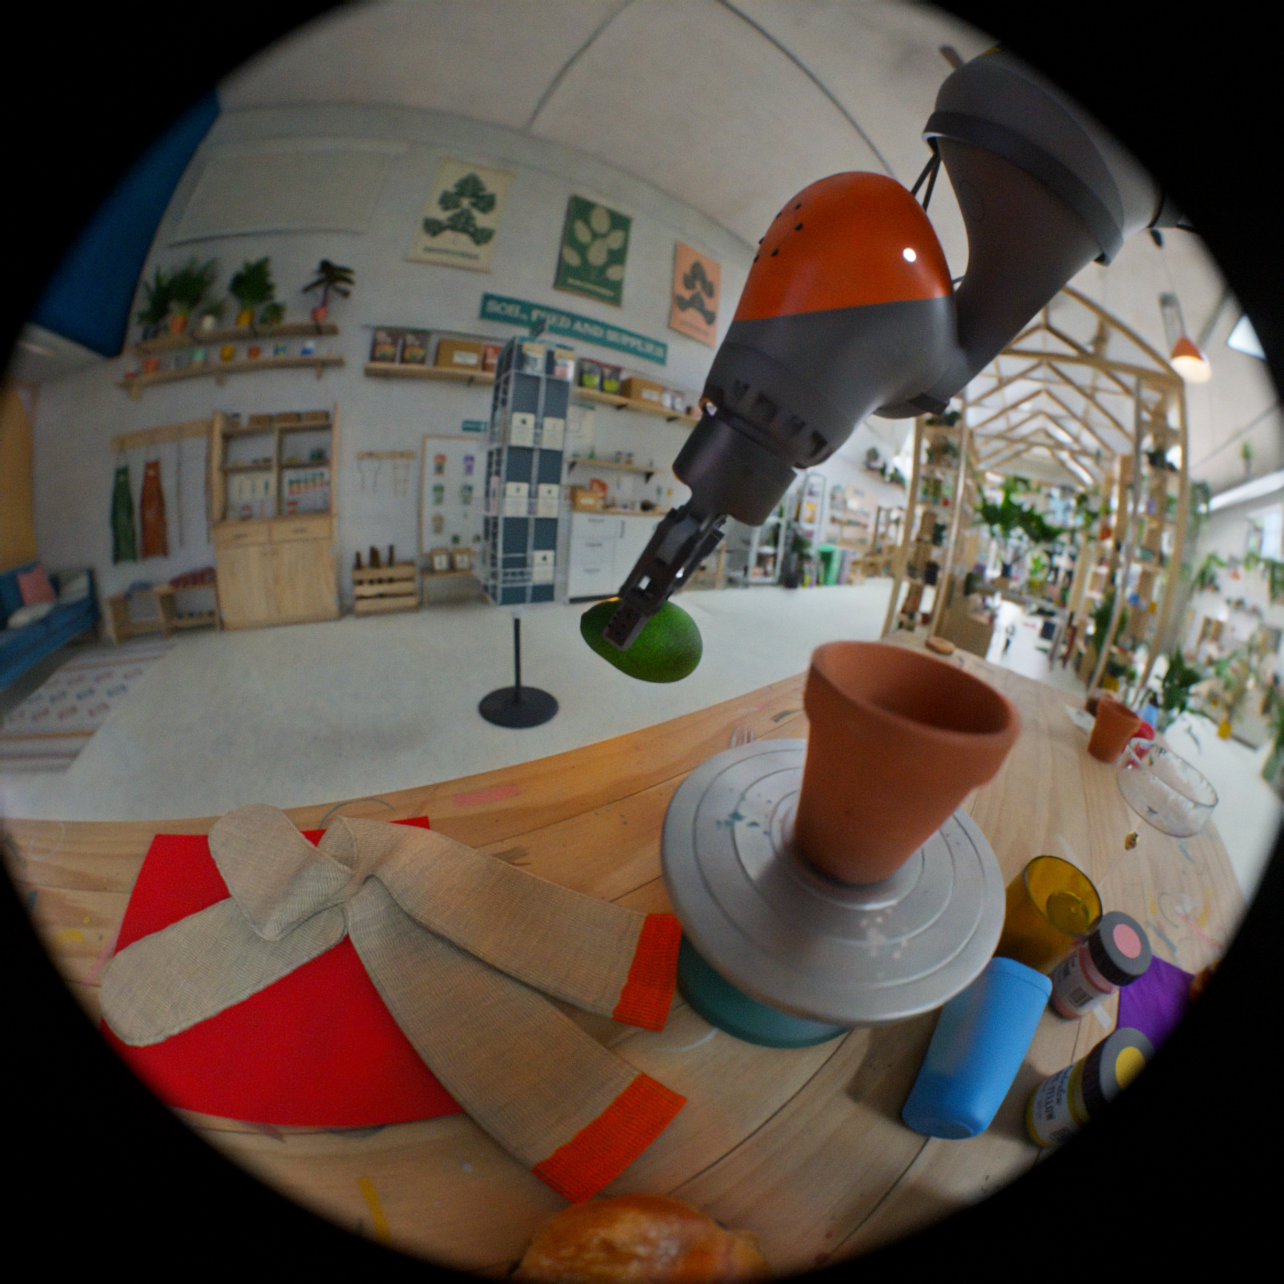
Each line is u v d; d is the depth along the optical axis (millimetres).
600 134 2074
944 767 96
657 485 4456
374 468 2705
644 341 3734
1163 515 1010
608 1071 111
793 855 157
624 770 379
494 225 2377
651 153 2372
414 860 210
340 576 2782
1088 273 1343
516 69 1045
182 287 869
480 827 280
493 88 1237
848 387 170
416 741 1456
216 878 135
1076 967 75
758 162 2284
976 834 151
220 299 1277
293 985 102
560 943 189
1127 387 1217
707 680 2365
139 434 1208
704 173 2635
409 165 1632
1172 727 1393
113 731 718
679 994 162
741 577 5291
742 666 2621
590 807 323
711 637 3150
